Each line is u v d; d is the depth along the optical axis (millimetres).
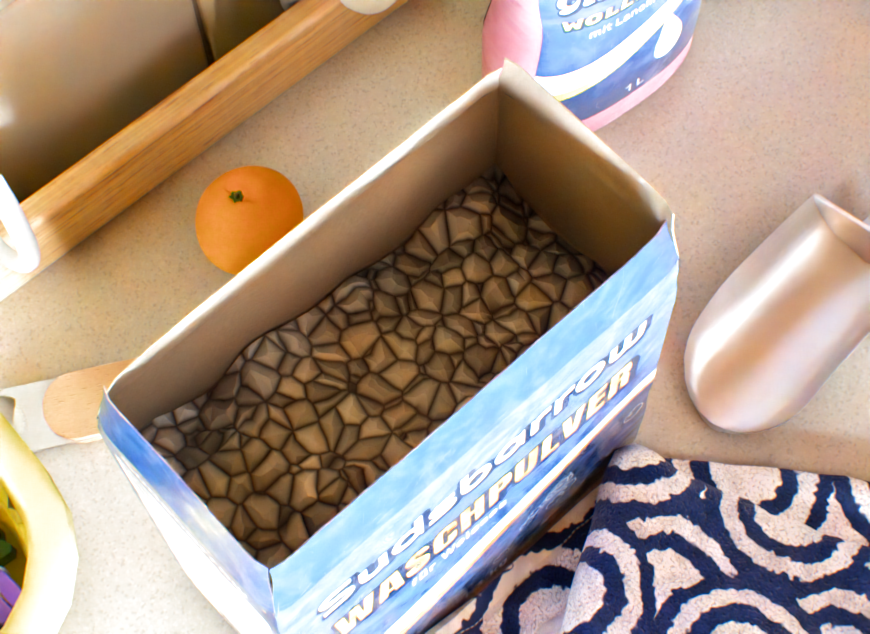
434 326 673
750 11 895
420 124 875
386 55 890
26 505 703
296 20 846
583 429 697
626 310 611
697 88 880
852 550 776
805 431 813
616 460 773
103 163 820
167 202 862
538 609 780
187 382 643
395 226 679
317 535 555
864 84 879
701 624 745
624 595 746
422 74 885
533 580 784
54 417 814
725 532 772
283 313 662
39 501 703
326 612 614
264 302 641
